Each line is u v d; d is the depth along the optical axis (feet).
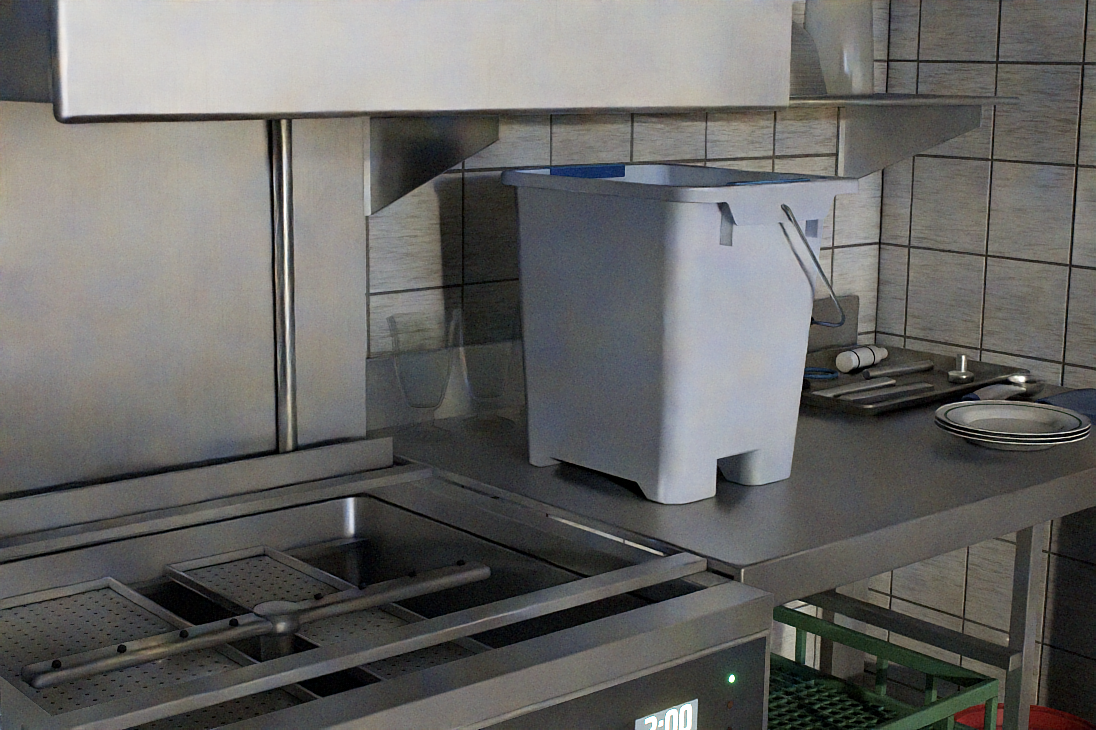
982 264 8.228
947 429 6.491
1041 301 7.983
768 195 5.417
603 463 5.764
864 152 8.293
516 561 5.497
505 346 7.050
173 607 5.742
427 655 4.947
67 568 5.454
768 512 5.476
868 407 6.886
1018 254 8.055
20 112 5.203
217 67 3.322
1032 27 7.840
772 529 5.276
